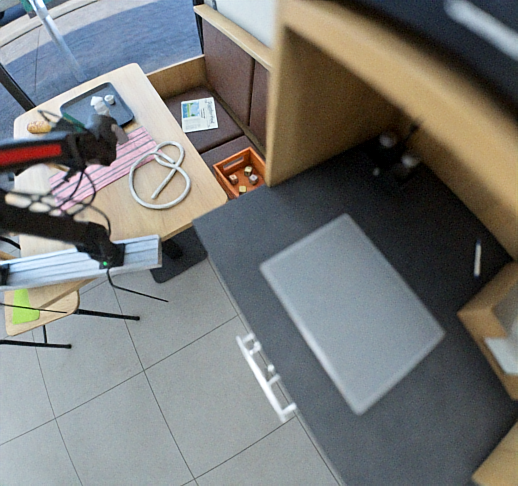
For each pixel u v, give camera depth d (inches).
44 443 37.58
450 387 12.98
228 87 45.86
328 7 6.52
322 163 20.11
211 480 37.01
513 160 4.10
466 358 13.66
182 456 38.62
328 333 14.27
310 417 12.55
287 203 18.39
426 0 4.26
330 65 11.05
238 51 36.69
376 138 21.52
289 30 8.36
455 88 4.81
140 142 31.37
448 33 4.35
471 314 13.64
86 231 18.36
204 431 40.56
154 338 47.41
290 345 14.20
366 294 15.26
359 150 19.10
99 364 44.92
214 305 50.40
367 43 5.66
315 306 14.95
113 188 28.35
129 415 41.23
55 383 42.83
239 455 38.94
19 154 11.67
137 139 31.63
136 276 52.84
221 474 37.50
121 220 26.47
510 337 12.72
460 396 12.72
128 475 36.62
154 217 26.64
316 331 14.32
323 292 15.32
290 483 36.91
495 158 4.43
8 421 38.45
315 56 10.11
